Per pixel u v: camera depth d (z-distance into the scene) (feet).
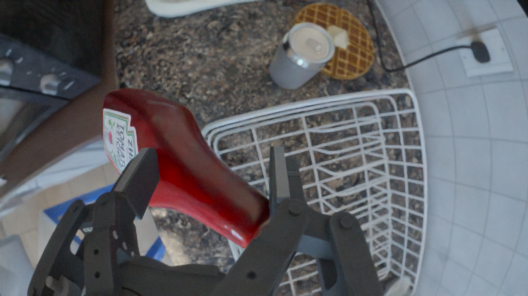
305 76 0.836
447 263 1.059
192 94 1.042
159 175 0.388
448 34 0.587
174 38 0.969
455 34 0.533
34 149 0.946
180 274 0.185
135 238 0.284
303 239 0.241
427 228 1.326
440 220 1.157
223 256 1.209
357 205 1.243
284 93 1.088
